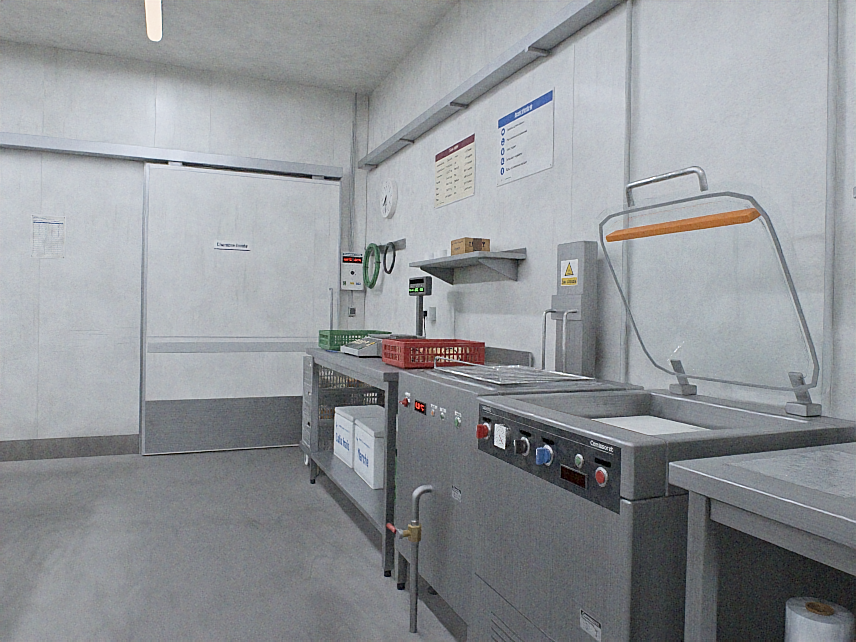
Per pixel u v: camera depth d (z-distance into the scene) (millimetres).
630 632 1176
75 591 2436
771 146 1756
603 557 1242
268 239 4983
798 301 1394
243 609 2330
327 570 2699
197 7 3842
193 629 2175
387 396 2633
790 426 1380
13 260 4393
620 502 1198
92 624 2187
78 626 2170
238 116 4978
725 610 1273
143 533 3081
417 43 4321
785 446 1334
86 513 3351
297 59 4639
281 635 2151
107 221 4624
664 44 2148
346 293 5344
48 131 4465
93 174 4582
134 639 2097
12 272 4391
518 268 3035
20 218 4405
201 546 2934
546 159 2812
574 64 2633
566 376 2277
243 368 4922
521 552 1529
